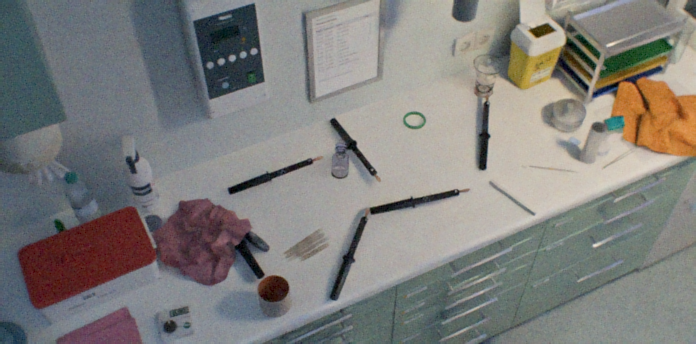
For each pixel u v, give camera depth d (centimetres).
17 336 162.9
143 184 194.8
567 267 249.4
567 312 284.1
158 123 196.8
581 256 248.1
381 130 223.9
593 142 209.4
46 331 181.3
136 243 185.1
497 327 260.0
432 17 215.8
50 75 134.9
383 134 222.9
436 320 230.8
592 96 230.4
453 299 225.2
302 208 205.2
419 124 225.5
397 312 213.6
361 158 213.0
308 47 200.3
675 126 218.7
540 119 227.1
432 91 234.6
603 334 278.3
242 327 182.2
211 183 210.7
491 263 219.0
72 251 180.0
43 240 185.4
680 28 223.0
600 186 210.7
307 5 191.2
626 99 230.7
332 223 202.1
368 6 200.2
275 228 200.9
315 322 194.9
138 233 186.9
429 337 238.1
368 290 189.5
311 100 215.9
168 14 174.0
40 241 185.2
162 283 189.9
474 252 208.4
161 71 185.0
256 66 185.1
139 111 190.9
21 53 126.4
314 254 195.6
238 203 206.2
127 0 166.4
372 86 225.5
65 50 168.4
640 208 230.1
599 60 218.4
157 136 200.0
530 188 210.1
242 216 203.4
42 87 133.1
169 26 176.5
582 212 222.6
